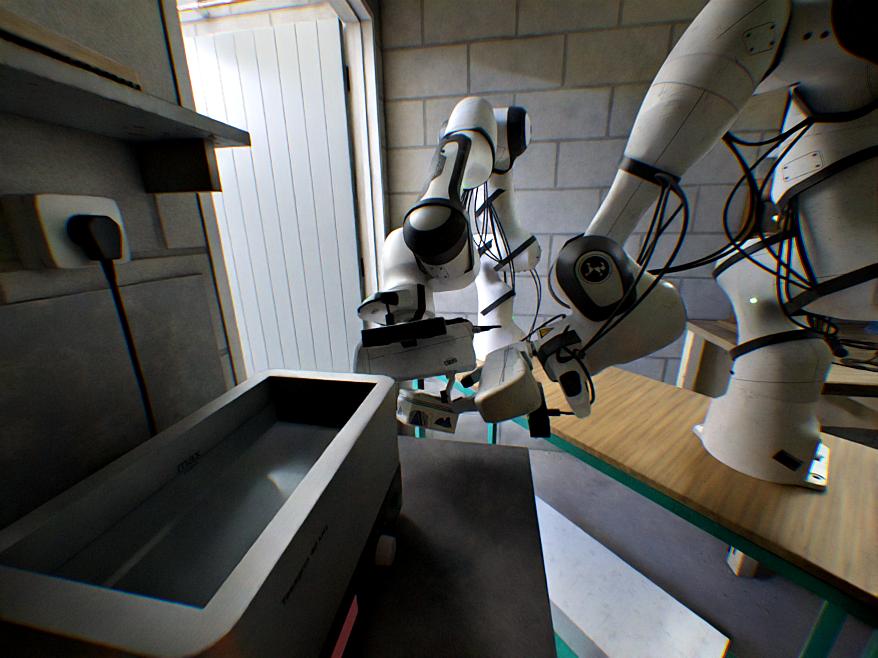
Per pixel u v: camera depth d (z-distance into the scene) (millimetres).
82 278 422
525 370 403
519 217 1544
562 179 1471
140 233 490
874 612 365
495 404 396
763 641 986
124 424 465
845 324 1449
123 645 139
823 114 405
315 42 1340
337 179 1480
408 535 410
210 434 320
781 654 954
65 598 157
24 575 168
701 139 384
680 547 1288
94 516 226
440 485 490
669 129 389
